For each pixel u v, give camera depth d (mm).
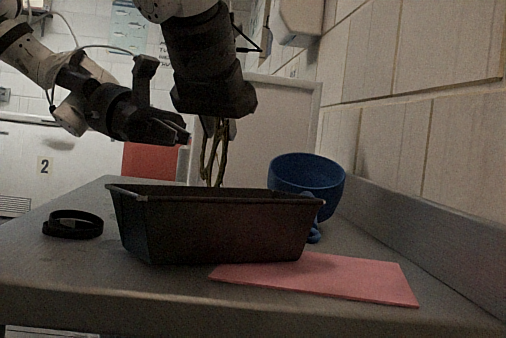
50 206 952
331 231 1032
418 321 559
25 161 5339
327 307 560
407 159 955
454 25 814
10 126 5314
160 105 6157
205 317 544
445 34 844
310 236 921
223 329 546
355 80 1349
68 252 658
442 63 844
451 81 805
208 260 665
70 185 5378
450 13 833
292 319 550
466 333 562
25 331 2761
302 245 718
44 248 663
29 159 5341
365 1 1343
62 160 5361
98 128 1108
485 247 620
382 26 1174
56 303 535
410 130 955
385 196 979
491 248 607
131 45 6103
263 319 548
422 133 900
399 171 987
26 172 5345
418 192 890
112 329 539
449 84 811
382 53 1154
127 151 2810
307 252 799
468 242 661
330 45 1694
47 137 5342
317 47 1903
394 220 921
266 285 603
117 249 702
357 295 602
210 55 825
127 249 697
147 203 618
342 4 1589
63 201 1020
